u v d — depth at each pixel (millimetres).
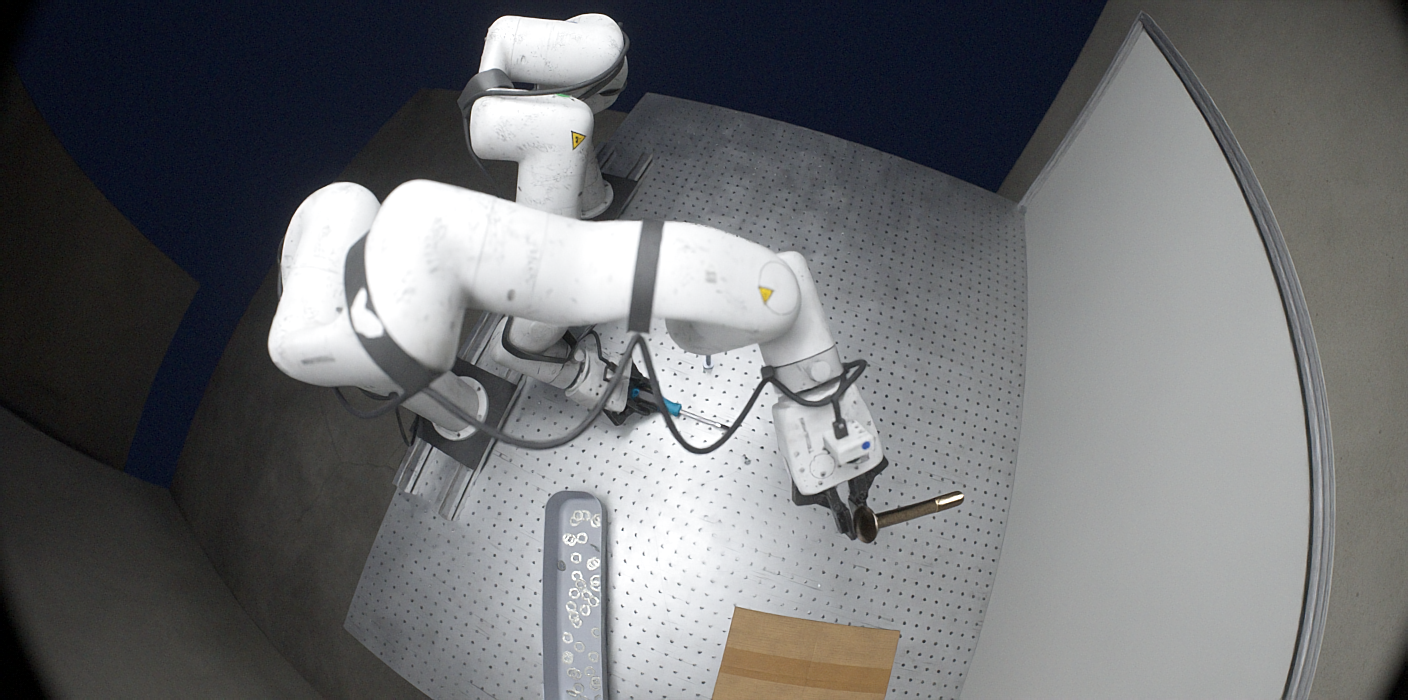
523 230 295
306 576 1222
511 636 648
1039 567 572
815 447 441
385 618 636
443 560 700
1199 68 522
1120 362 548
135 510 848
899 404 842
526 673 619
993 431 812
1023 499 706
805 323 429
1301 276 291
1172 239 463
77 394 831
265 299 1799
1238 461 265
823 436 411
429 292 251
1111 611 374
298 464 1427
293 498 1360
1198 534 289
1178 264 443
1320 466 141
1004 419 823
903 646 643
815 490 444
